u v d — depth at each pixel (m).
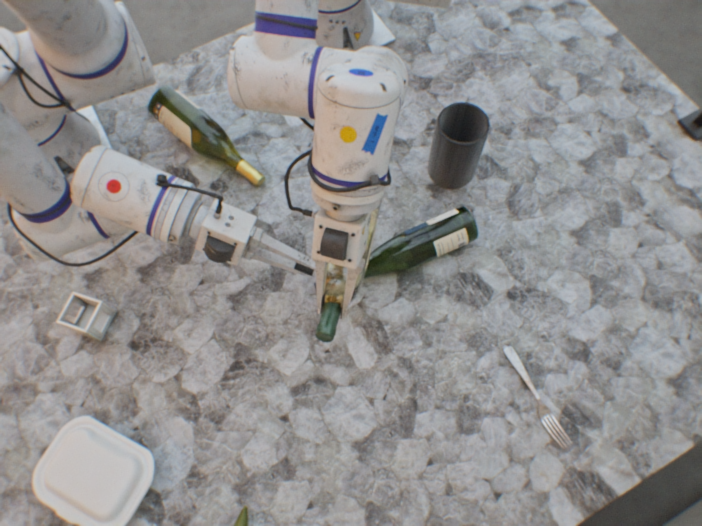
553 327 1.050
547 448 0.966
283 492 0.950
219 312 1.082
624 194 1.157
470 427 0.983
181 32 2.512
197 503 0.948
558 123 1.231
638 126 1.222
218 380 1.029
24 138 0.771
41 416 1.013
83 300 1.064
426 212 1.154
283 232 1.146
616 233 1.122
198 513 0.942
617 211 1.142
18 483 0.969
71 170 1.192
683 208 1.140
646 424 0.976
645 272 1.088
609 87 1.266
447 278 1.095
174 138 1.246
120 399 1.021
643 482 1.722
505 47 1.321
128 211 0.799
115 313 1.086
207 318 1.077
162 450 0.983
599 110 1.242
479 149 1.061
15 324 1.084
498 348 1.037
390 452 0.971
